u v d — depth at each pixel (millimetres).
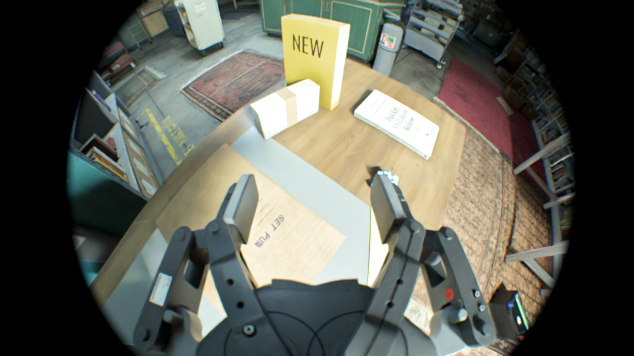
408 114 376
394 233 84
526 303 726
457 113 1611
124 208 460
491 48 5108
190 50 2229
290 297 54
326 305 53
